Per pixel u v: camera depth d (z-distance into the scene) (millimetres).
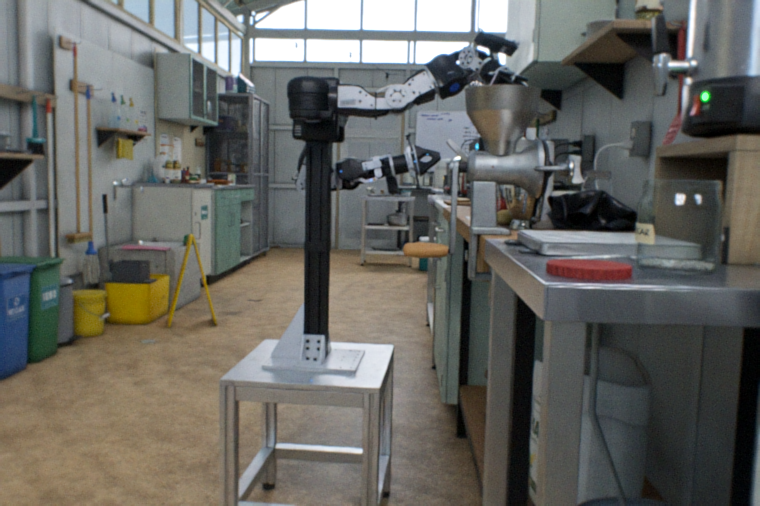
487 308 2771
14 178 4045
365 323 4777
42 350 3629
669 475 2020
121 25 5478
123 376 3397
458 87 1717
